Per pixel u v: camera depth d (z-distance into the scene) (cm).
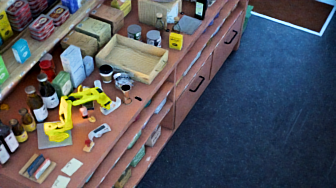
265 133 346.8
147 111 270.6
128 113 242.1
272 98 366.5
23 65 211.3
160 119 292.3
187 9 289.8
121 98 247.9
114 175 268.5
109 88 251.8
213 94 368.2
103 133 234.6
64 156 226.4
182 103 317.7
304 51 397.0
